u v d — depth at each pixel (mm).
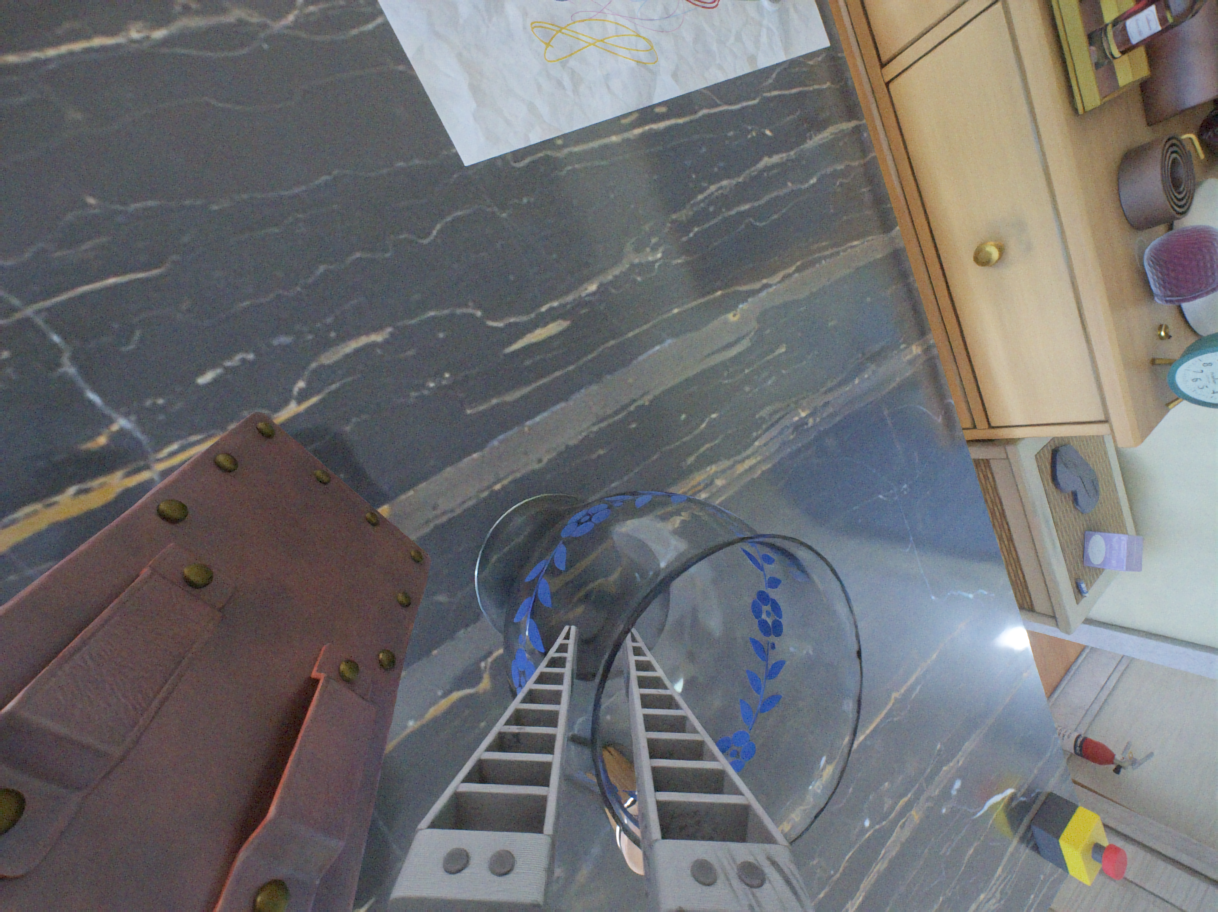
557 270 395
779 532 494
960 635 622
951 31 553
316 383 324
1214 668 1039
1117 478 985
